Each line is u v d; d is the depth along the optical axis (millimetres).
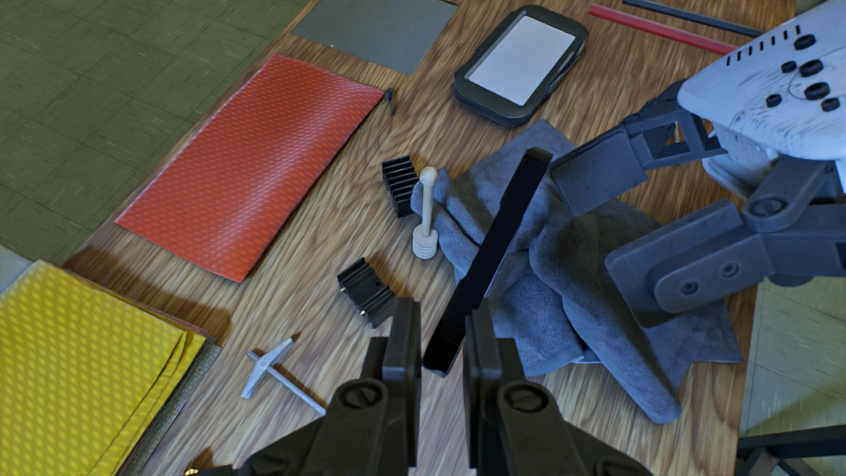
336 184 415
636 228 391
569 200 232
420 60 493
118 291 363
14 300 313
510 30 492
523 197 138
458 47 504
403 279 372
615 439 318
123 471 292
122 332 318
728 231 139
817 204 142
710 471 309
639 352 305
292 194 391
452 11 532
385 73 483
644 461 311
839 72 144
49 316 316
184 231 387
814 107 140
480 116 457
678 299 144
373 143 438
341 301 362
